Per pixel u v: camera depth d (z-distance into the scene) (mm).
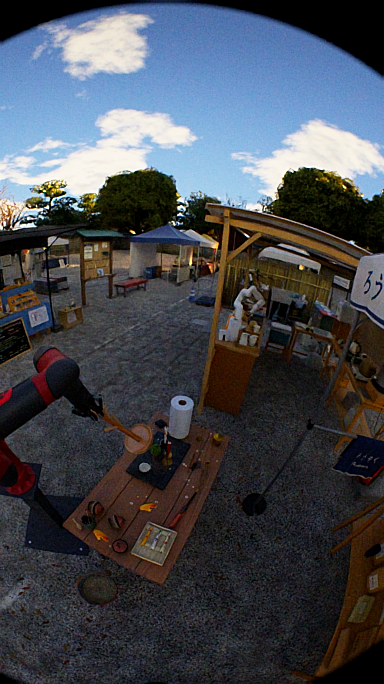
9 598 568
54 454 1879
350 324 2943
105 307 6012
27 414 431
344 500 1382
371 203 9908
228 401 2486
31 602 621
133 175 18950
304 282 5491
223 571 1045
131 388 2936
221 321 5528
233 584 931
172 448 1180
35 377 464
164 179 18244
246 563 1081
